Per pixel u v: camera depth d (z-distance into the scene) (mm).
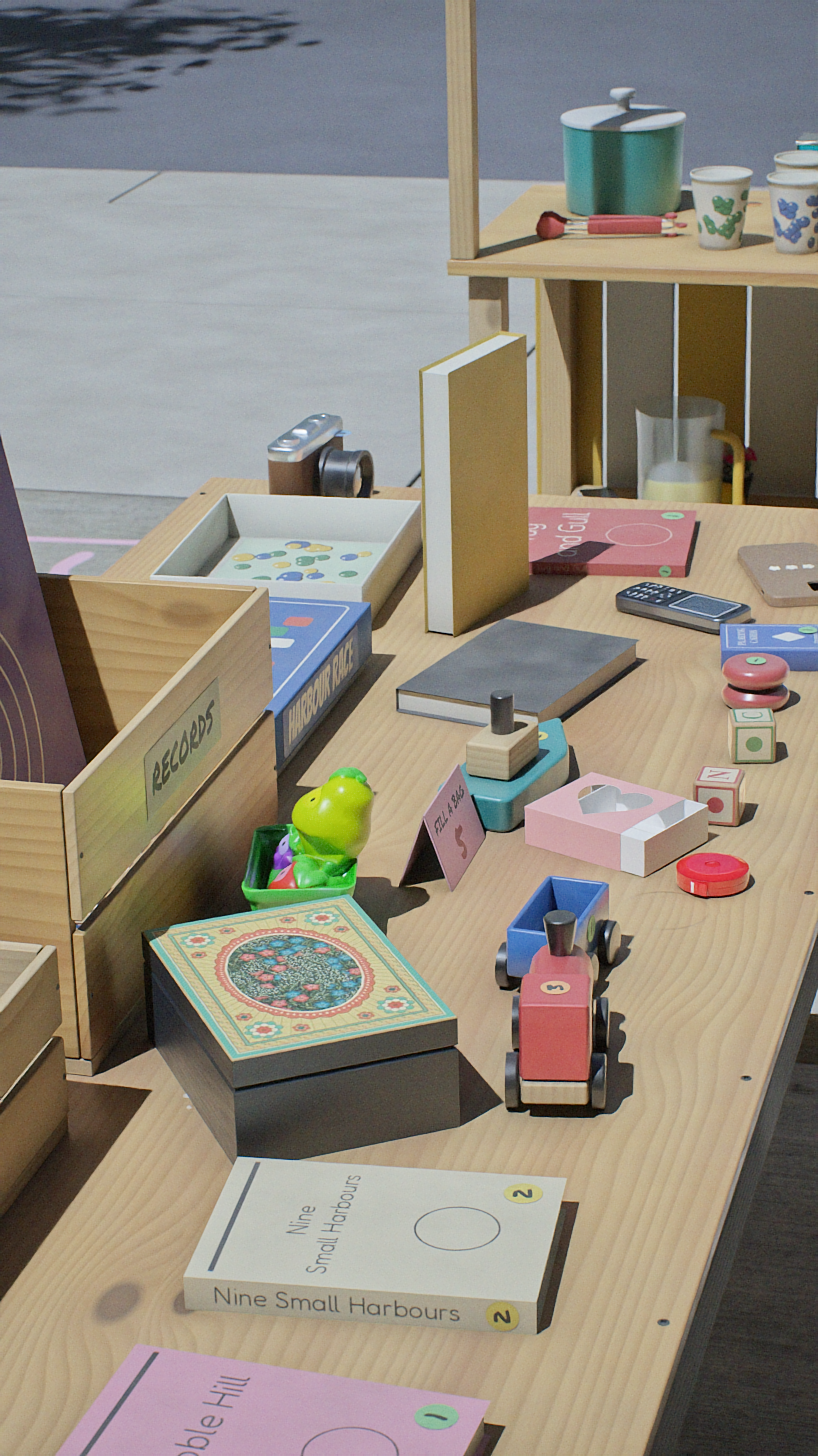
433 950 2019
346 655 2462
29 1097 1728
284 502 2854
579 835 2147
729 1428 2768
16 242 7728
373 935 1871
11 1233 1689
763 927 2041
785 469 4311
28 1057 1722
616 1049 1879
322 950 1852
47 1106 1758
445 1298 1581
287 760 2335
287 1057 1732
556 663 2477
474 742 2221
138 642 2173
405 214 7941
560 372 4297
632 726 2396
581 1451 1482
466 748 2226
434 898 2098
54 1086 1766
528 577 2715
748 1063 1858
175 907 1990
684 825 2148
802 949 2007
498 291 3839
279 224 7860
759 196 4153
